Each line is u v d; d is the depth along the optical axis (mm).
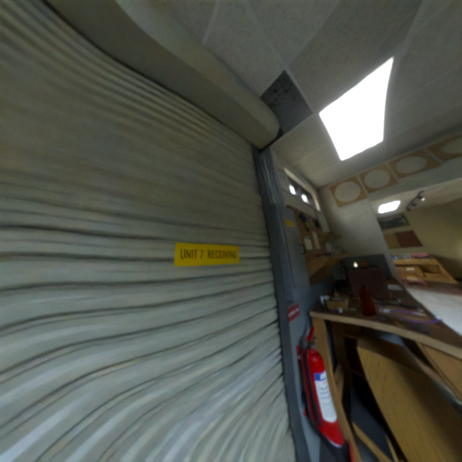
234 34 665
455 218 3545
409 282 3389
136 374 286
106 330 284
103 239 355
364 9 610
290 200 1474
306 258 1166
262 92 1013
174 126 675
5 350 201
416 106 1031
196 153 706
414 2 626
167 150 599
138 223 430
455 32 728
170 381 326
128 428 252
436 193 2897
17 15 380
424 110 1067
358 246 1930
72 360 235
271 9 584
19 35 356
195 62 605
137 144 503
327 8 592
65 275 270
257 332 575
